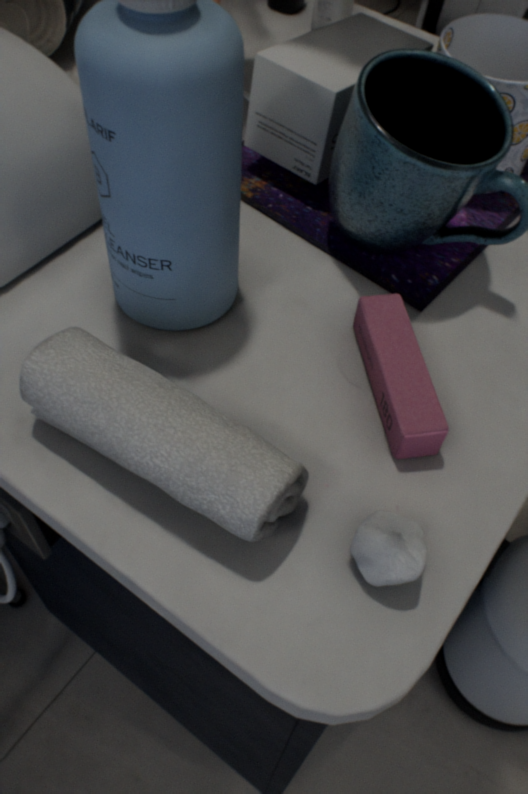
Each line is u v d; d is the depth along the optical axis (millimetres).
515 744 988
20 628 1047
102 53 284
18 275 419
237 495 299
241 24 602
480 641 875
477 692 939
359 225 410
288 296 425
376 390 377
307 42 451
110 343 398
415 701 1014
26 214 401
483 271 445
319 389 386
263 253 445
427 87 408
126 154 311
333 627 312
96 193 435
